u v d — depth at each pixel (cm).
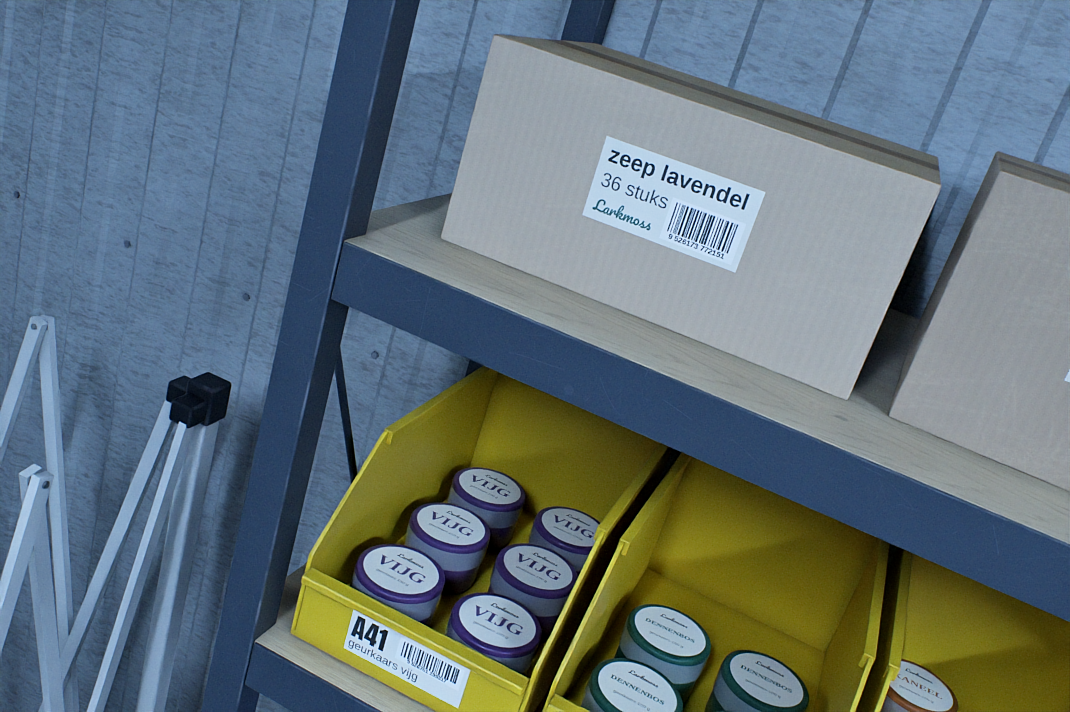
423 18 113.7
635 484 92.4
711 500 106.6
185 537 123.4
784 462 63.6
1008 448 67.8
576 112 72.6
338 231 71.3
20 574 97.4
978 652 100.1
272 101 123.9
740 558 107.0
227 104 125.7
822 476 63.0
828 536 102.9
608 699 80.7
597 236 74.3
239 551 82.2
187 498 121.5
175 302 137.1
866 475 61.9
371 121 68.8
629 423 66.9
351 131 69.0
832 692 88.3
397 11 66.3
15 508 158.6
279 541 81.4
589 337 67.8
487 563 103.3
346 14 67.0
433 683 82.0
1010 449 67.7
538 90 73.1
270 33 121.6
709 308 72.8
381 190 120.9
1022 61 93.6
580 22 103.3
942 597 100.2
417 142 118.1
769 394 67.6
